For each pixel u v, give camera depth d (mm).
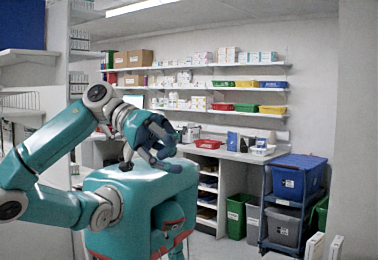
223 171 3293
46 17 1771
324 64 3055
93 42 5316
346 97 1083
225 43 3756
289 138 3354
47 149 600
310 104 3191
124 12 2989
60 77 1704
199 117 4104
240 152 3255
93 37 4843
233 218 3297
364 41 1020
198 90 4074
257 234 3143
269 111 3284
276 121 3449
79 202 823
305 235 2908
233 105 3538
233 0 2765
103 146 4728
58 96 1733
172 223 1055
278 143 3457
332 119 3061
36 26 1714
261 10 3074
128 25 3961
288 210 2892
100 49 5285
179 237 1190
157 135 569
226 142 3634
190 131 3706
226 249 3130
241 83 3614
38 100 1900
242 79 3663
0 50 1571
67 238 1757
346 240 1120
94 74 5448
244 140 3699
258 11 3122
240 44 3632
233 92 3755
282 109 3391
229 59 3552
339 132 1111
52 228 1679
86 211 821
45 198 697
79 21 1858
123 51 4591
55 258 1702
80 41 1736
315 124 3177
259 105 3458
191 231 1255
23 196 615
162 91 4411
